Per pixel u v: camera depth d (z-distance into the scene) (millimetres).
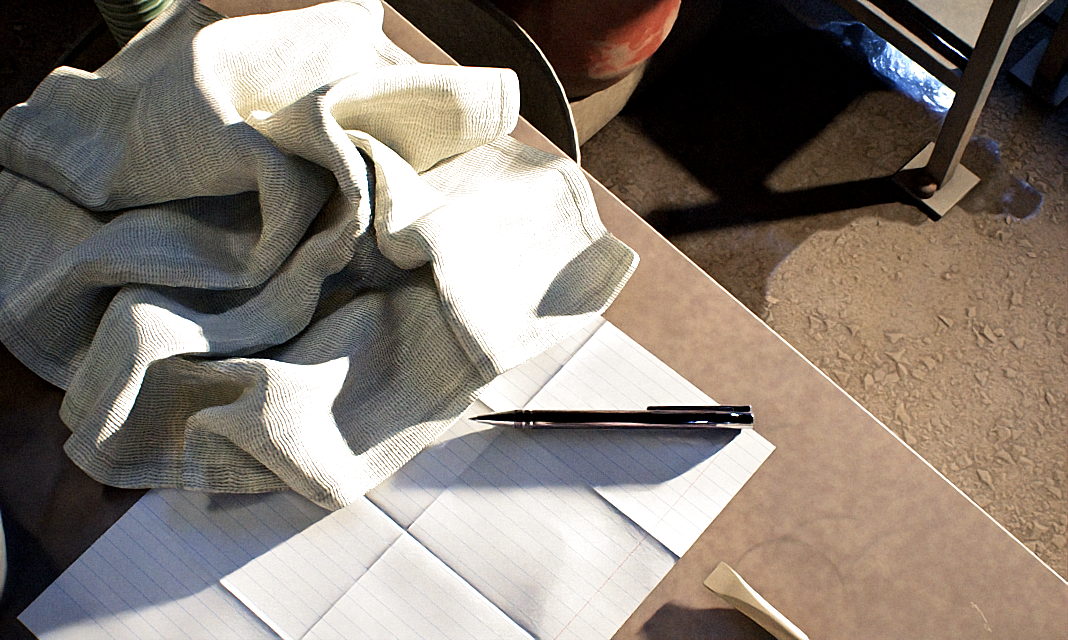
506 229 803
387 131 832
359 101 799
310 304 787
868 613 738
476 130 835
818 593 743
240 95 832
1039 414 1637
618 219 836
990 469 1606
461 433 776
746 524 758
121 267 764
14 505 754
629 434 778
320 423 755
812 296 1696
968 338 1676
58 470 763
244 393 754
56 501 756
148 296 766
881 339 1673
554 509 759
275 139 809
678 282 819
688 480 767
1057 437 1625
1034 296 1703
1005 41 1531
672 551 750
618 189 1753
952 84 1618
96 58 1457
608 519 757
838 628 735
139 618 729
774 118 1803
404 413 776
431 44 888
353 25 854
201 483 746
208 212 811
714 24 1842
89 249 768
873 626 736
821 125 1800
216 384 764
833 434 781
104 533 748
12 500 756
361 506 757
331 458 751
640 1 1533
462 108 826
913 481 770
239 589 737
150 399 775
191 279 778
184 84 791
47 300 764
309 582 739
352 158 777
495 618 733
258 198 818
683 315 810
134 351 740
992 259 1723
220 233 811
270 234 787
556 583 742
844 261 1717
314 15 849
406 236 773
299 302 785
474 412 782
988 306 1695
